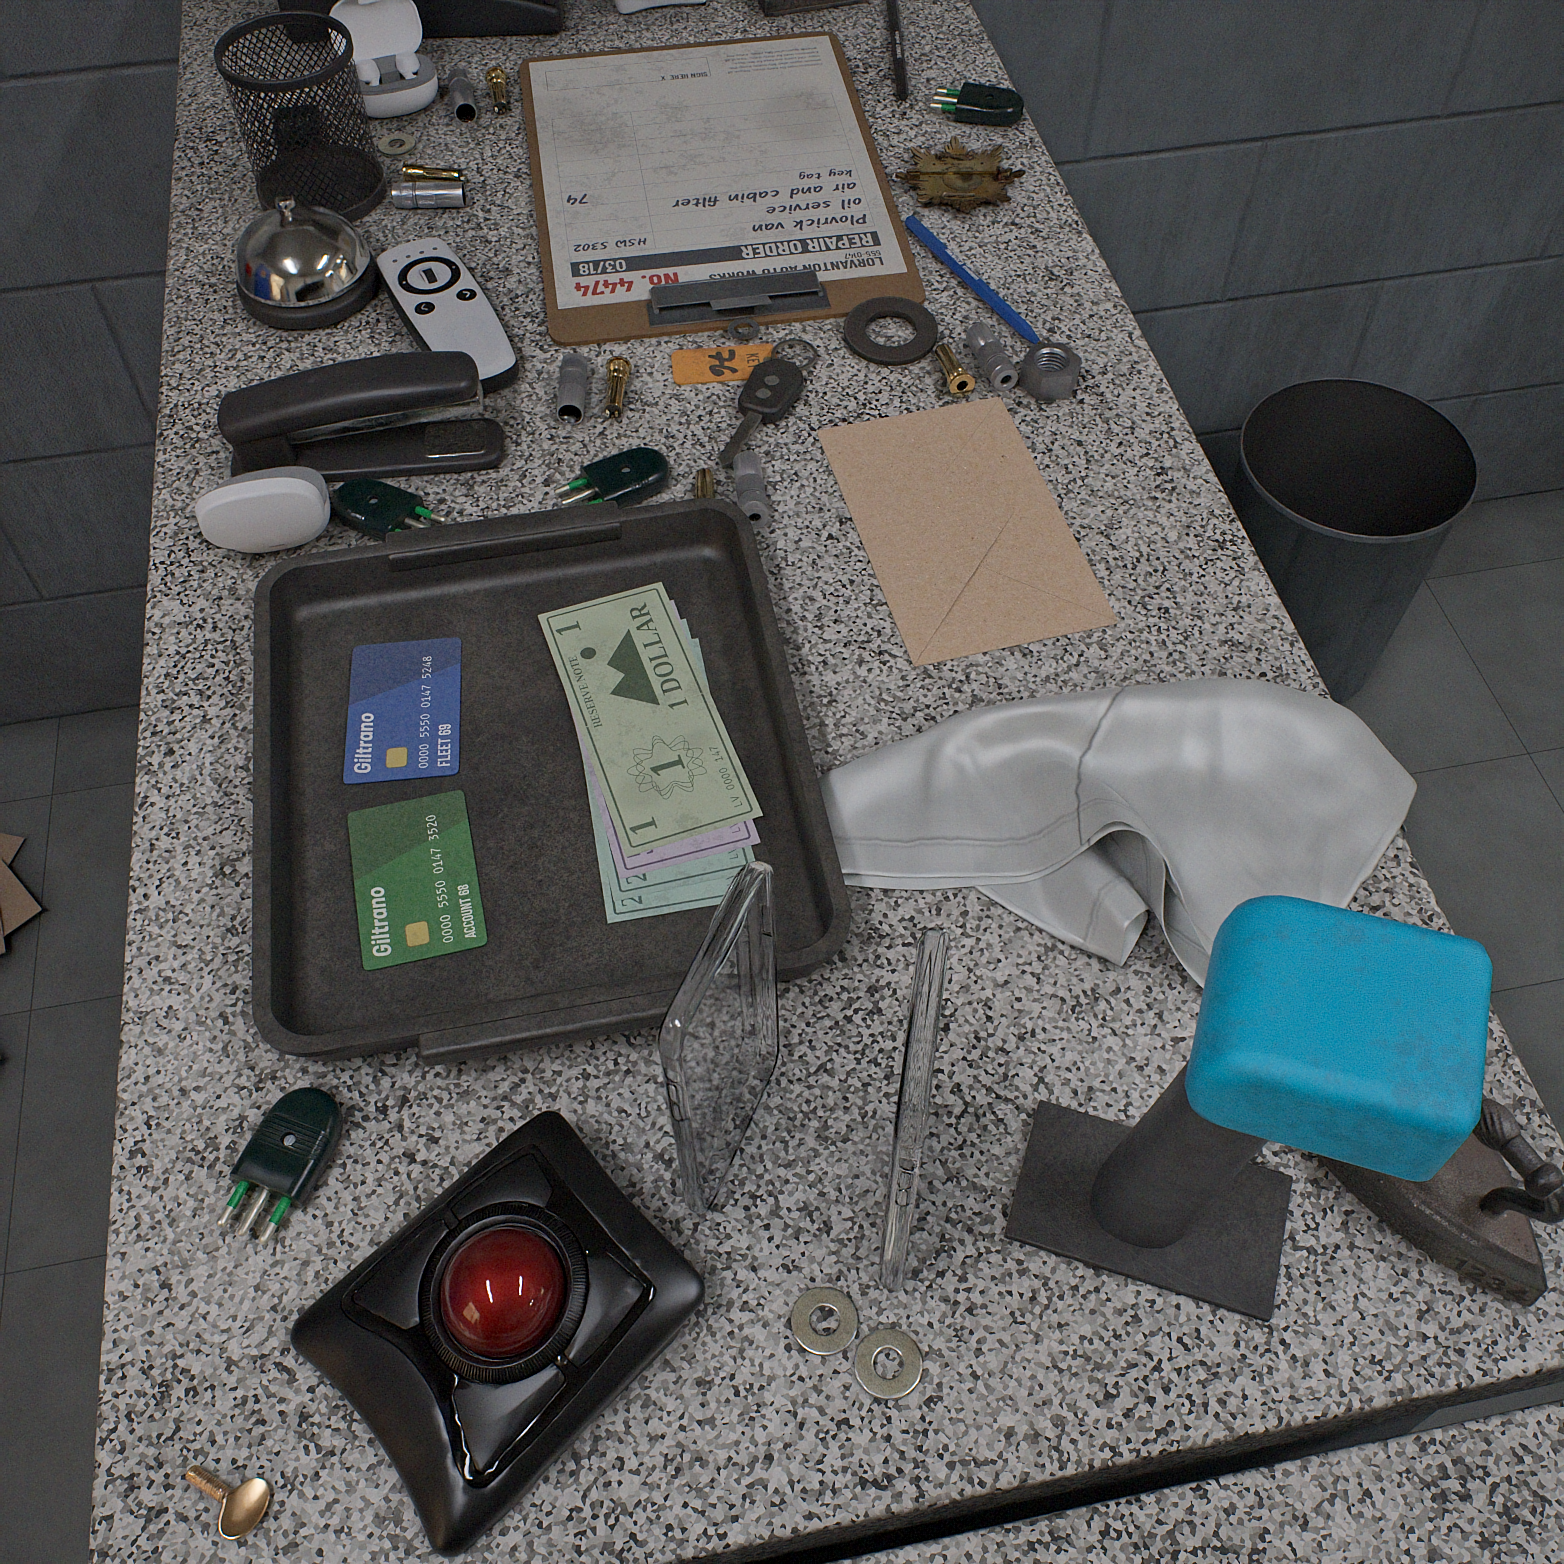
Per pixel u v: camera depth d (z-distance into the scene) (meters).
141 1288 0.583
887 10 1.118
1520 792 1.886
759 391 0.864
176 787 0.720
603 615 0.773
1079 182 1.626
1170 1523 0.534
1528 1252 0.564
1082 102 1.552
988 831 0.697
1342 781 0.712
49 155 1.390
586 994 0.622
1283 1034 0.435
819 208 0.978
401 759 0.723
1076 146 1.591
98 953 1.763
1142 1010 0.650
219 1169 0.611
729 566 0.794
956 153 1.009
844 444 0.853
